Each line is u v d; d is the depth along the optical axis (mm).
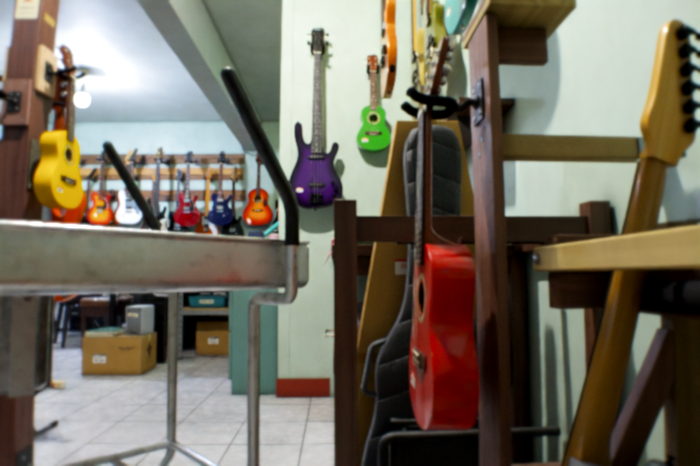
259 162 6241
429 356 648
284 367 2713
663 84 587
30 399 1593
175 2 2955
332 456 1808
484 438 732
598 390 564
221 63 4208
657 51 599
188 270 775
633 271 576
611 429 566
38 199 1561
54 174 1558
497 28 767
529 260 1305
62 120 1863
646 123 582
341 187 2690
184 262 771
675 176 726
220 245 822
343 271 867
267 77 5034
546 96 1190
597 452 556
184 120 6415
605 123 925
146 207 1322
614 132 894
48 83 1681
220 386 2952
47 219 1785
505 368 673
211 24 3844
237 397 2688
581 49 1011
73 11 3652
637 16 812
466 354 638
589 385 571
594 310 880
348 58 2905
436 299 660
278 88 5341
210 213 6029
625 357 570
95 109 5911
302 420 2265
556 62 1131
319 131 2708
